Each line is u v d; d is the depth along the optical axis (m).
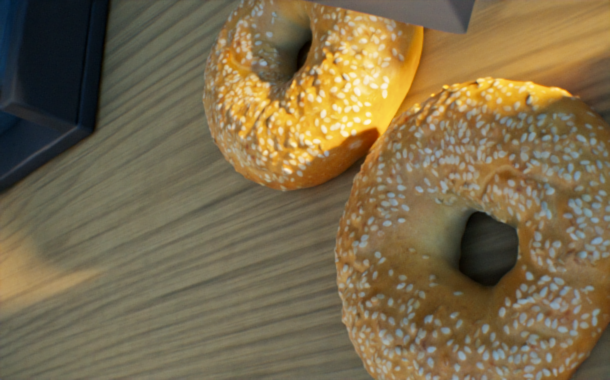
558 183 0.190
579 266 0.185
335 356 0.256
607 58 0.216
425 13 0.077
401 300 0.210
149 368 0.319
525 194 0.196
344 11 0.254
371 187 0.228
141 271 0.340
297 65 0.306
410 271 0.215
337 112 0.251
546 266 0.189
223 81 0.289
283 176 0.267
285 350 0.271
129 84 0.388
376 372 0.214
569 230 0.186
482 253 0.229
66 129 0.390
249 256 0.296
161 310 0.323
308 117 0.256
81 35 0.404
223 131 0.281
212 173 0.324
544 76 0.230
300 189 0.287
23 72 0.372
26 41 0.378
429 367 0.199
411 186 0.221
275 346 0.275
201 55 0.352
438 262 0.217
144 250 0.342
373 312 0.214
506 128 0.202
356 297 0.220
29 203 0.431
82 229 0.383
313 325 0.266
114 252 0.358
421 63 0.264
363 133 0.255
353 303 0.221
